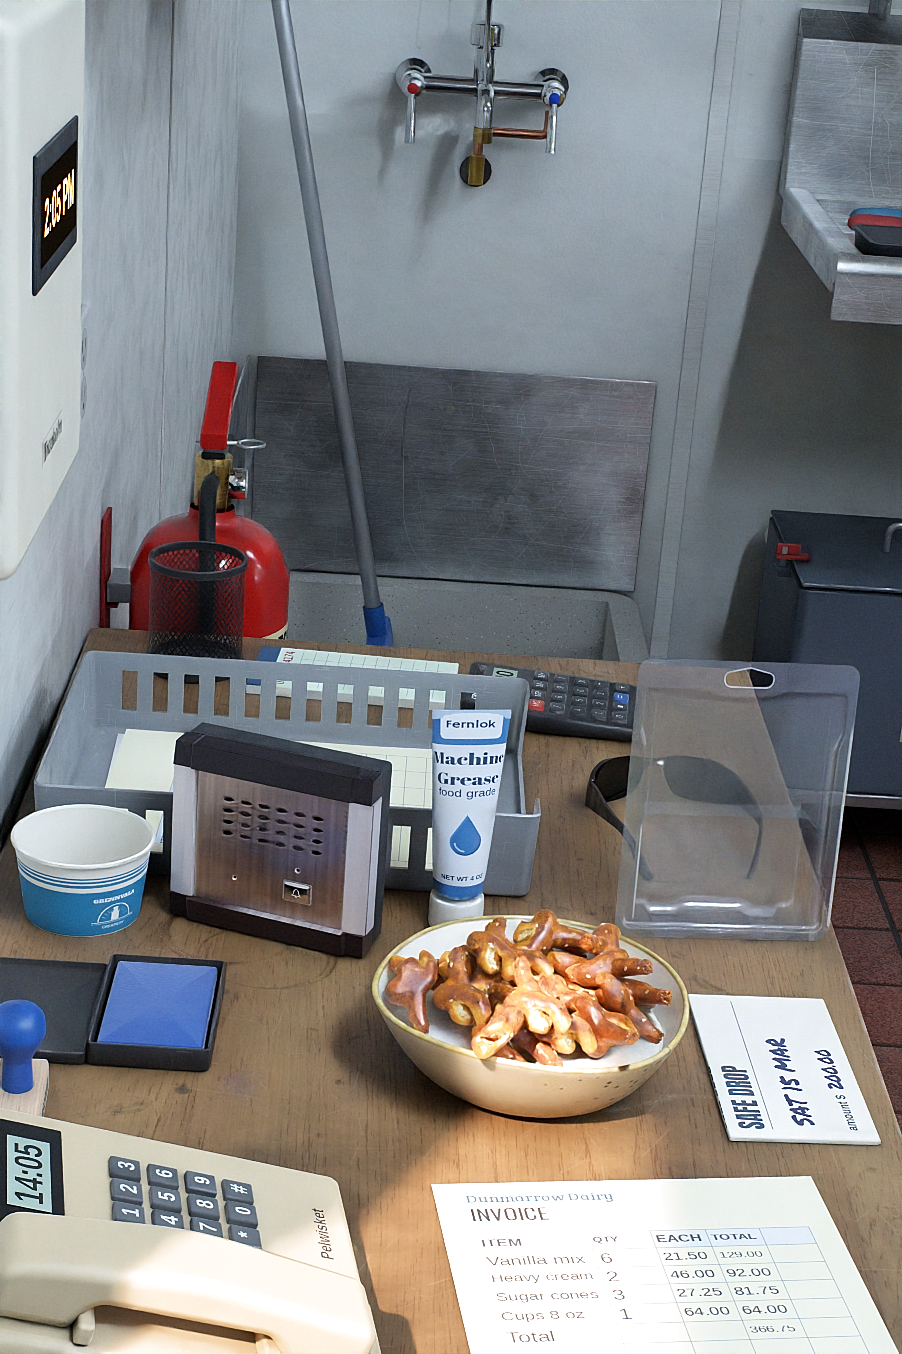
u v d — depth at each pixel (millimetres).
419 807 1717
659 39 3383
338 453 3602
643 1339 1164
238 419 3385
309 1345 1067
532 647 3667
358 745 1816
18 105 940
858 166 3398
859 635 3219
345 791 1467
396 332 3542
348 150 3441
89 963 1464
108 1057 1365
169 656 1807
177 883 1537
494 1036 1291
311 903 1510
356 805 1471
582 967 1385
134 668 1810
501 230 3485
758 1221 1267
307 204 3157
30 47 957
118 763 1752
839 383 3573
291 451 3601
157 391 2506
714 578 3689
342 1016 1442
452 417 3581
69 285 1110
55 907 1503
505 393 3567
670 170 3453
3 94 932
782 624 3321
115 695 1817
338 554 3663
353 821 1475
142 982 1435
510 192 3464
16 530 1006
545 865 1659
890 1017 3001
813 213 3212
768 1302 1200
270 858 1509
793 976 1531
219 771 1493
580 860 1670
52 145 1018
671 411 3589
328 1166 1288
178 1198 1167
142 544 2108
